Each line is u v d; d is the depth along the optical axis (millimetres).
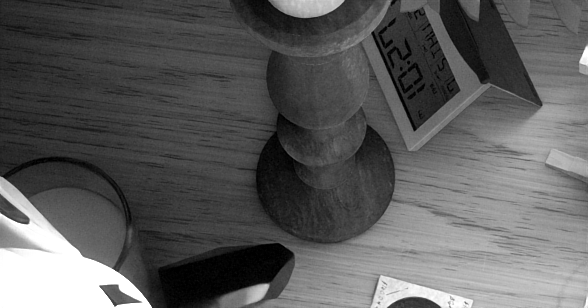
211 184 935
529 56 957
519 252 911
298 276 911
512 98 948
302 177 903
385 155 927
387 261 912
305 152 855
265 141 944
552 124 940
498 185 927
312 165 859
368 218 914
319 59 762
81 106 957
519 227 917
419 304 899
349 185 911
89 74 965
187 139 946
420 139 925
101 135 949
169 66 965
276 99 806
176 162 941
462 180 929
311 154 855
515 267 908
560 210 920
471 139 939
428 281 907
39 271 531
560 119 941
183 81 961
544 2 971
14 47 974
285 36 711
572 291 901
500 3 972
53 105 958
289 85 790
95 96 959
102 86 962
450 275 908
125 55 969
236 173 937
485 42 918
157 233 925
